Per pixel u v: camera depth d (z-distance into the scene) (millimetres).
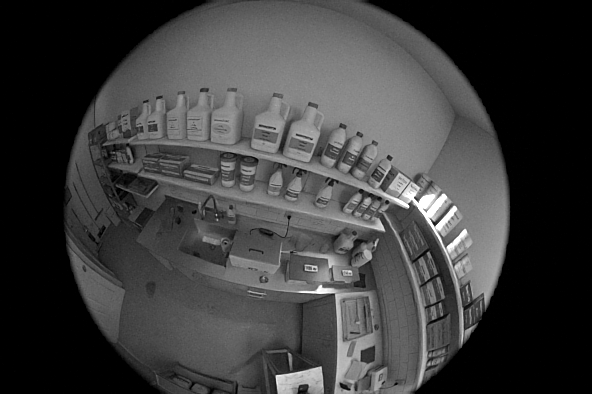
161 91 395
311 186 974
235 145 595
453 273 268
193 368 466
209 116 504
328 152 632
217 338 945
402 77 311
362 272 1165
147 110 386
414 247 680
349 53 314
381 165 614
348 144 607
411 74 259
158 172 692
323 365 579
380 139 661
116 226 1140
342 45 282
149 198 1153
